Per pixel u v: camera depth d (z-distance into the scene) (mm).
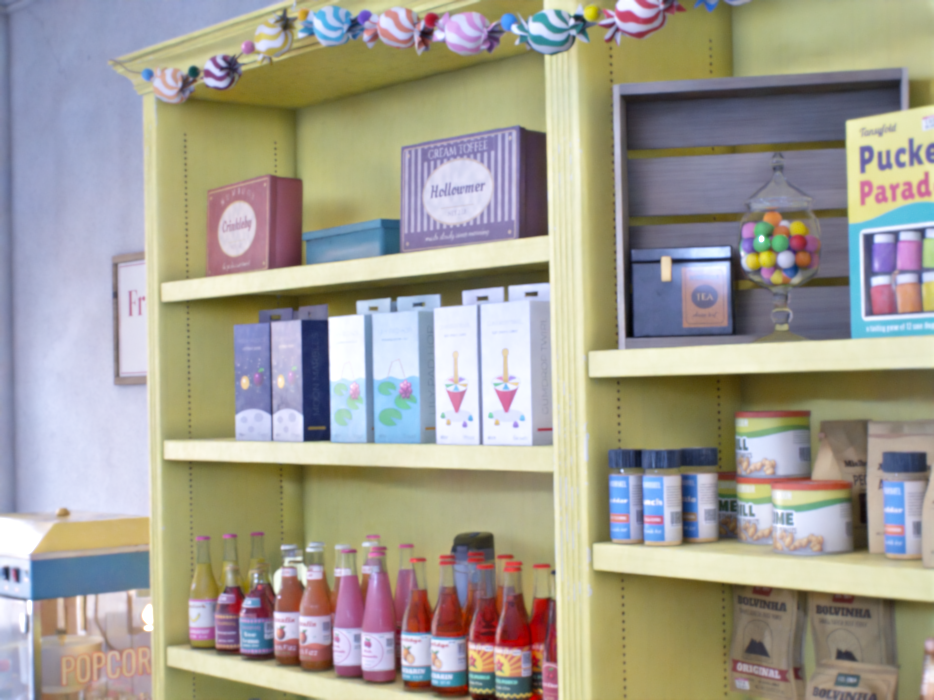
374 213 3628
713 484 2591
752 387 2827
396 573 3570
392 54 3248
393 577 3578
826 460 2499
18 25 5041
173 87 3344
